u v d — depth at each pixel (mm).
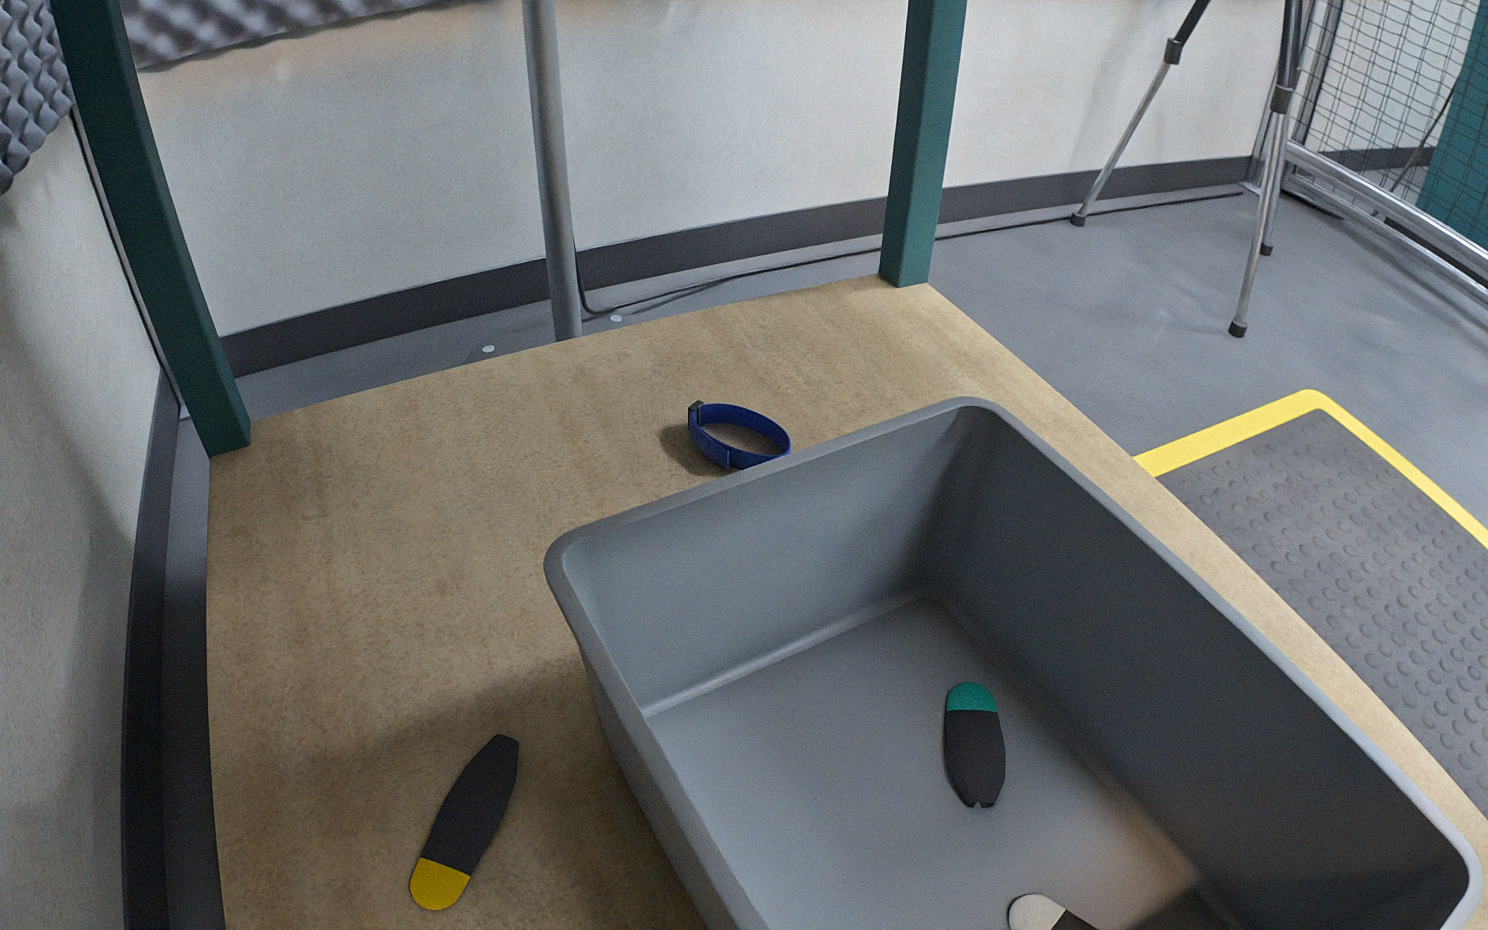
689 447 682
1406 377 1145
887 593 551
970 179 1426
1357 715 476
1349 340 1221
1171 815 414
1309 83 1522
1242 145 1660
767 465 437
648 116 1132
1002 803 446
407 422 706
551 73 820
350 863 418
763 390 739
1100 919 390
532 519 620
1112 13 1309
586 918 403
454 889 408
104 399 772
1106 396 1079
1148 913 390
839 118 1251
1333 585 818
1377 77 1715
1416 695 700
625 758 417
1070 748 471
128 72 475
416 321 1177
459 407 721
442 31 948
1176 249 1432
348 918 394
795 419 709
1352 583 819
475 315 1212
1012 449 468
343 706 495
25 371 588
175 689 723
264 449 679
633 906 409
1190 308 1268
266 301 1064
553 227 933
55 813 454
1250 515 903
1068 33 1304
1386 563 839
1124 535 408
